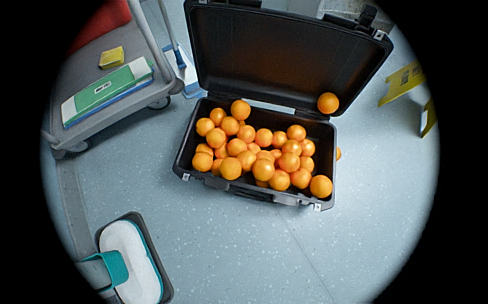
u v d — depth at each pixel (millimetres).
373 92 862
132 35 739
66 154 675
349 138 761
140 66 631
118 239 527
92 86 603
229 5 384
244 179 680
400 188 681
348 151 739
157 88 624
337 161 722
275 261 587
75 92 622
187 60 880
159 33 999
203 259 586
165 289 540
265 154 602
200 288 552
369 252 593
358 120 796
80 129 562
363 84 486
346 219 638
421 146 756
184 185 678
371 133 773
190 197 662
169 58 886
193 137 673
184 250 595
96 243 569
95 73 656
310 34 447
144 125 769
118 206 642
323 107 581
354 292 542
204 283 558
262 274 572
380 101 824
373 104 834
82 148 697
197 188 674
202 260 585
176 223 627
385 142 758
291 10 1010
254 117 710
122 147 730
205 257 589
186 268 574
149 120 778
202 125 632
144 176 687
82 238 544
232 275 570
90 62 682
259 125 753
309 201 544
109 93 589
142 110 797
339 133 769
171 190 670
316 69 537
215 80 666
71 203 579
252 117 713
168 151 726
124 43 719
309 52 494
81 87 631
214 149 671
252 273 573
